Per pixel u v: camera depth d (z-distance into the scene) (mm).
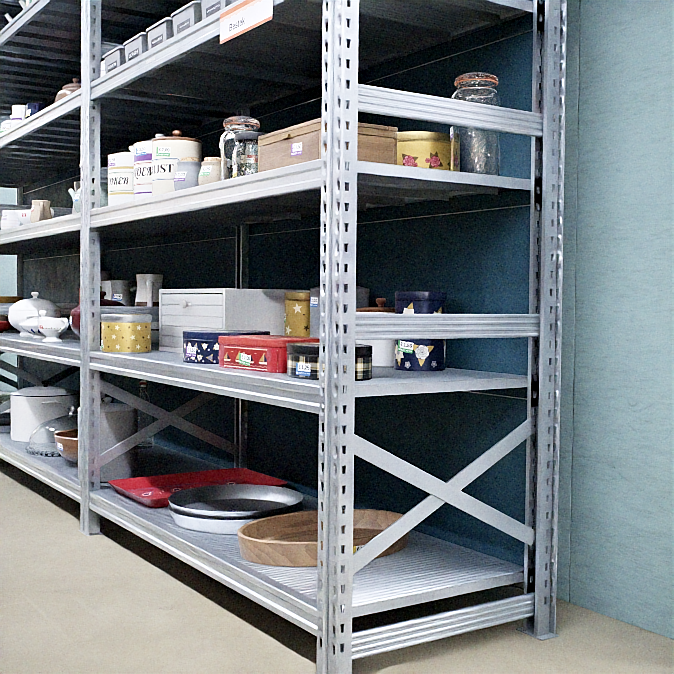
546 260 1803
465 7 1853
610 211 1938
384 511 2153
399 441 2222
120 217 2363
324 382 1575
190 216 2544
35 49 3507
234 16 1836
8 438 3534
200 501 2371
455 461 2056
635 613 1895
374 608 1659
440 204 2089
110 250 3807
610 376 1943
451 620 1720
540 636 1825
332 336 1558
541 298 1808
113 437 2700
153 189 2250
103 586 2125
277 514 2159
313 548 1868
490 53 1950
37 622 1882
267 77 2467
